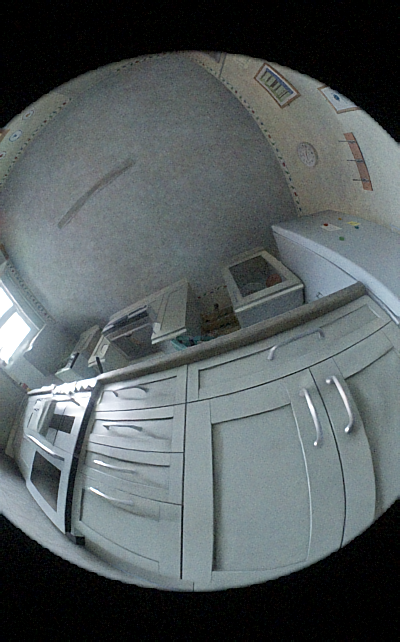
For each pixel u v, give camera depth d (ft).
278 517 0.403
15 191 2.892
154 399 1.621
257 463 0.801
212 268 6.297
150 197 4.573
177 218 5.096
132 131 2.773
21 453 1.653
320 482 0.455
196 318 4.977
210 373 1.593
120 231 5.297
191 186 4.362
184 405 1.418
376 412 0.529
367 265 1.114
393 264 0.853
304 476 0.565
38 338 5.838
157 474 0.988
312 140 1.475
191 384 1.566
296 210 4.554
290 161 2.905
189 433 1.184
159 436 1.288
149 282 6.692
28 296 6.403
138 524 0.582
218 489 0.750
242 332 1.585
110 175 3.718
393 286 0.762
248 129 2.726
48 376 6.402
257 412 1.076
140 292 6.987
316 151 1.683
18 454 1.612
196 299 5.841
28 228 4.448
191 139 3.188
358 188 1.399
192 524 0.537
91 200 4.374
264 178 3.972
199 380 1.591
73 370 5.186
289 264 3.432
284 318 1.444
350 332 1.074
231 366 1.538
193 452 1.039
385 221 1.193
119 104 1.668
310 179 2.739
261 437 0.936
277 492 0.567
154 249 5.815
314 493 0.416
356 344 0.951
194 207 4.844
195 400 1.410
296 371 1.145
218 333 4.332
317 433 0.657
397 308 0.705
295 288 3.071
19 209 3.645
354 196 1.671
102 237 5.378
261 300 3.338
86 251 5.675
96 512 0.674
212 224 5.220
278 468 0.704
